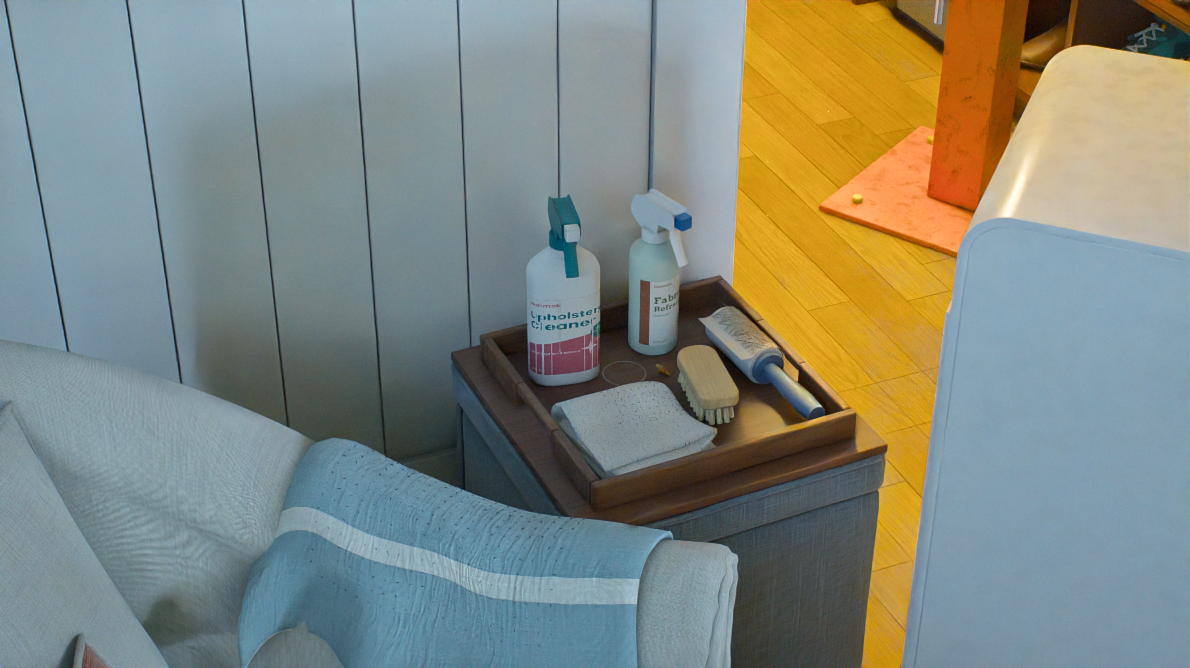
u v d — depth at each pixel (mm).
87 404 1651
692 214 2400
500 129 2234
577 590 1684
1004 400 1716
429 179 2231
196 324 2207
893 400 2907
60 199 2058
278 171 2146
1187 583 1743
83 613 1564
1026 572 1806
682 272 2442
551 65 2216
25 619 1493
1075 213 1625
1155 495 1707
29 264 2083
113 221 2097
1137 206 1635
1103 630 1807
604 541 1711
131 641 1628
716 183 2389
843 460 2132
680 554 1706
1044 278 1636
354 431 2378
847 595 2253
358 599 1693
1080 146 1726
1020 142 1751
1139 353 1639
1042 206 1635
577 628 1682
